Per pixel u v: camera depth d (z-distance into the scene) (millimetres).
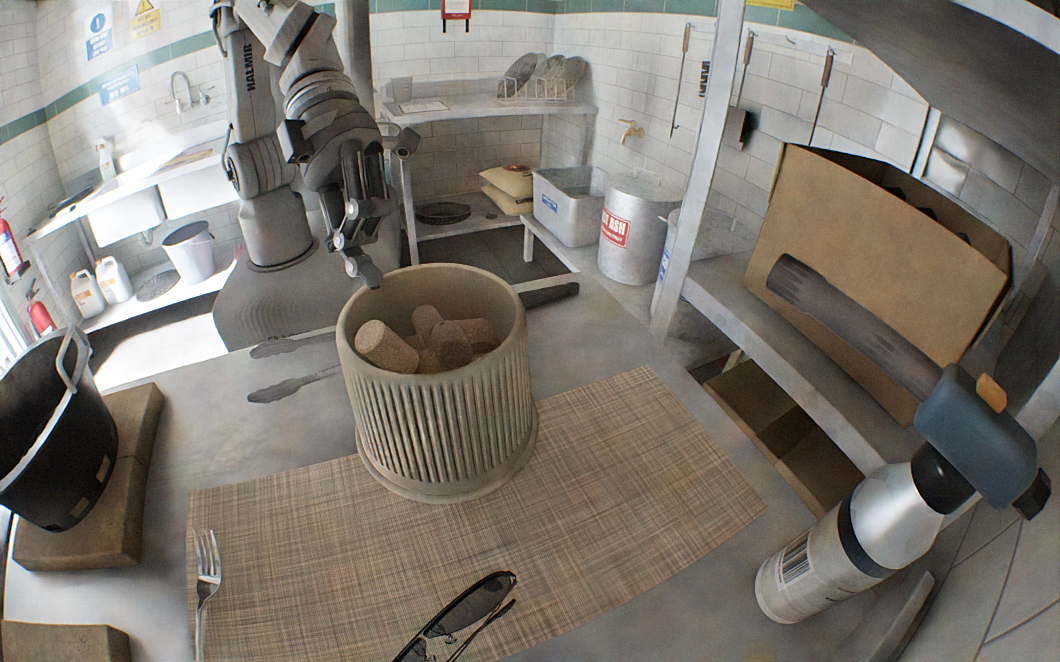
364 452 321
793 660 201
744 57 1052
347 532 289
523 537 300
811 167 329
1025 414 125
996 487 91
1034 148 237
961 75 223
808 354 369
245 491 301
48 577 148
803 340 387
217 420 359
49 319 1044
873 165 458
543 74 2001
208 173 1374
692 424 395
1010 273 192
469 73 2115
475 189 2636
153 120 1398
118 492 235
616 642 233
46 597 129
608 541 298
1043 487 67
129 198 1207
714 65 329
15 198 776
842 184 302
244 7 251
